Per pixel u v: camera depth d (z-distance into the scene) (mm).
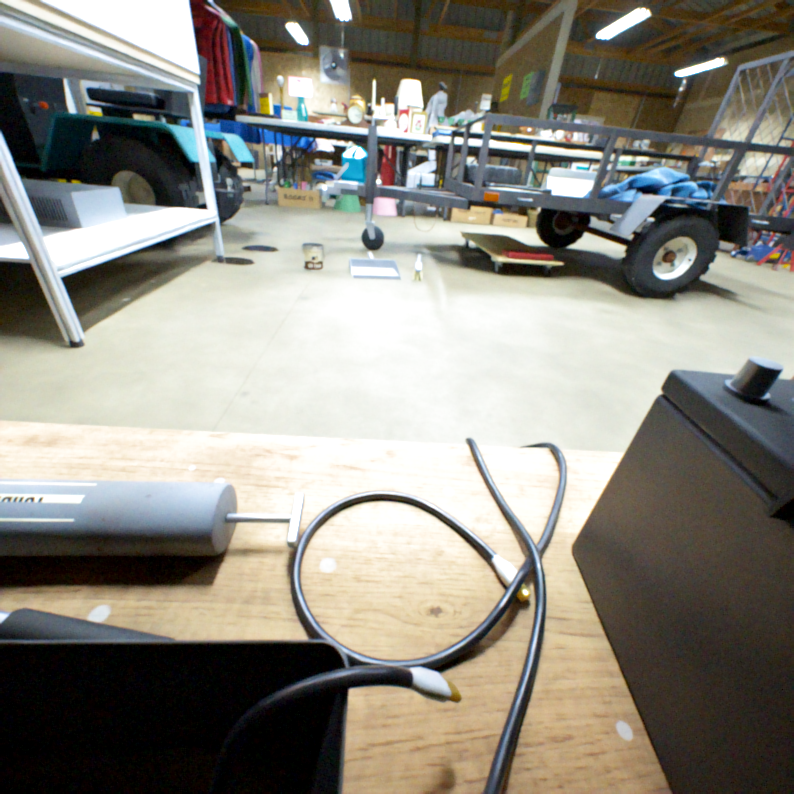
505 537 331
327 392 904
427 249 2536
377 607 270
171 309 1261
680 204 2211
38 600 255
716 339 1475
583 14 8528
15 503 258
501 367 1101
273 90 9106
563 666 248
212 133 2086
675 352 1320
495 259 2056
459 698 194
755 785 158
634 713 229
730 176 1755
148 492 274
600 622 275
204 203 2505
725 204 1648
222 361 989
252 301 1393
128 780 186
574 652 256
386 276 1833
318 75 8969
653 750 215
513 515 341
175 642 168
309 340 1146
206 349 1039
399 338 1218
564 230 2994
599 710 229
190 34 1410
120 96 1825
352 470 386
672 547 214
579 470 416
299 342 1128
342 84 9071
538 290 1876
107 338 1044
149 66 1203
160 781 187
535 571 289
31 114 1904
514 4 8440
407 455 413
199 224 1597
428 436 792
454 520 333
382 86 9109
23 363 899
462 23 8622
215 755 195
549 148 3536
